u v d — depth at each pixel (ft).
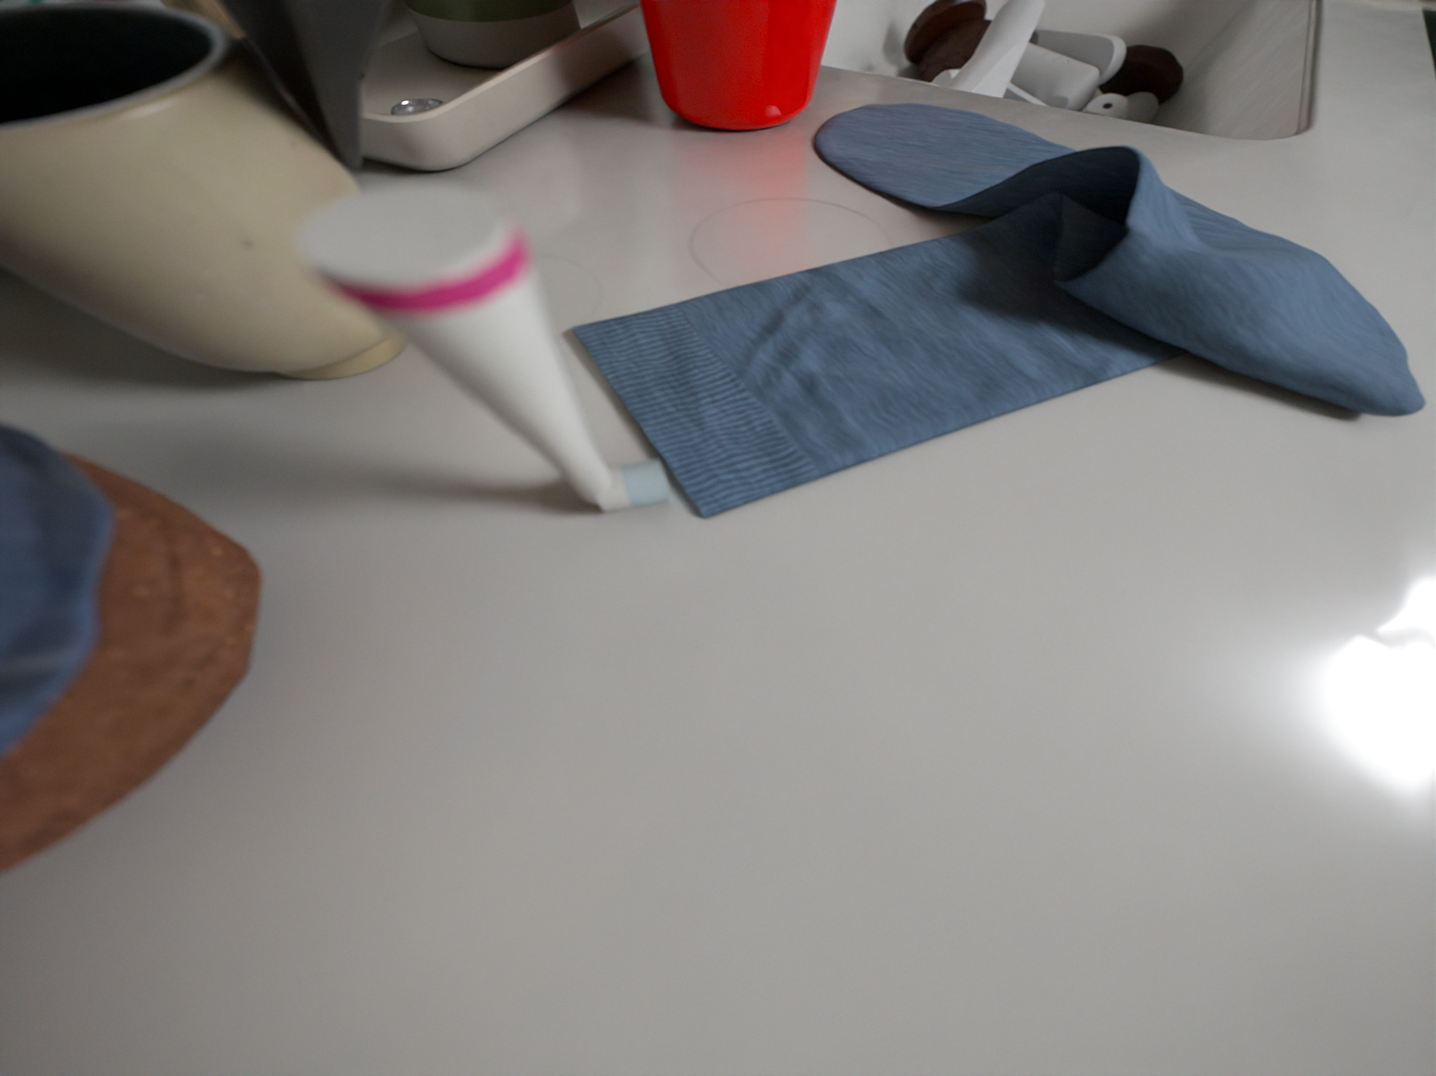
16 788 0.167
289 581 0.320
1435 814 0.267
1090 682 0.298
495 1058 0.216
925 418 0.387
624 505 0.324
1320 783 0.274
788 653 0.303
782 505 0.355
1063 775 0.273
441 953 0.232
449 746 0.275
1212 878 0.252
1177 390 0.416
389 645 0.301
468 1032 0.219
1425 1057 0.221
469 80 0.646
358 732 0.278
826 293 0.455
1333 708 0.293
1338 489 0.370
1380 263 0.508
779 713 0.286
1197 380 0.422
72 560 0.176
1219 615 0.320
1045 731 0.284
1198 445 0.388
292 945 0.233
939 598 0.322
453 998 0.225
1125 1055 0.219
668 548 0.336
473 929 0.237
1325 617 0.321
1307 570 0.337
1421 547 0.347
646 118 0.630
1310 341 0.395
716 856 0.252
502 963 0.231
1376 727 0.288
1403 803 0.270
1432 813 0.267
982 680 0.297
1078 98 1.303
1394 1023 0.226
